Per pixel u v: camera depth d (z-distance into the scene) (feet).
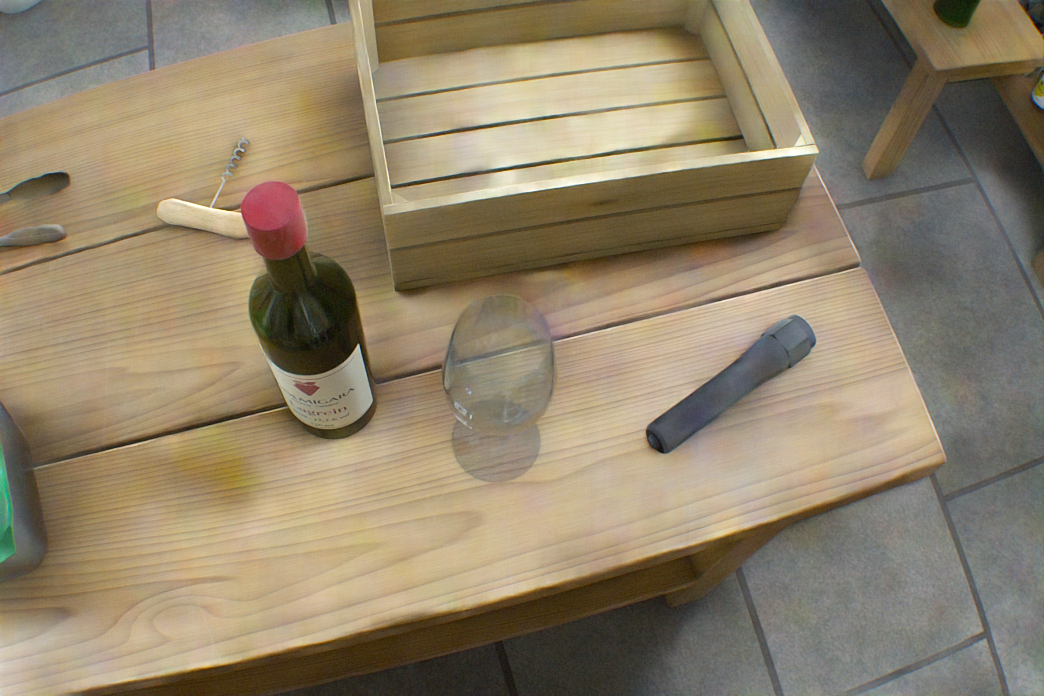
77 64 6.438
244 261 2.896
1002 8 5.219
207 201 2.980
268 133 3.091
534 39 3.194
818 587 5.081
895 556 5.155
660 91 3.155
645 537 2.590
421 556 2.553
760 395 2.767
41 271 2.866
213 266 2.886
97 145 3.067
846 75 6.558
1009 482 5.343
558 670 4.879
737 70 2.988
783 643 4.953
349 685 4.811
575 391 2.756
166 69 3.204
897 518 5.247
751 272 2.930
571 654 4.915
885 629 4.983
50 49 6.507
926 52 4.999
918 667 4.891
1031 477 5.357
